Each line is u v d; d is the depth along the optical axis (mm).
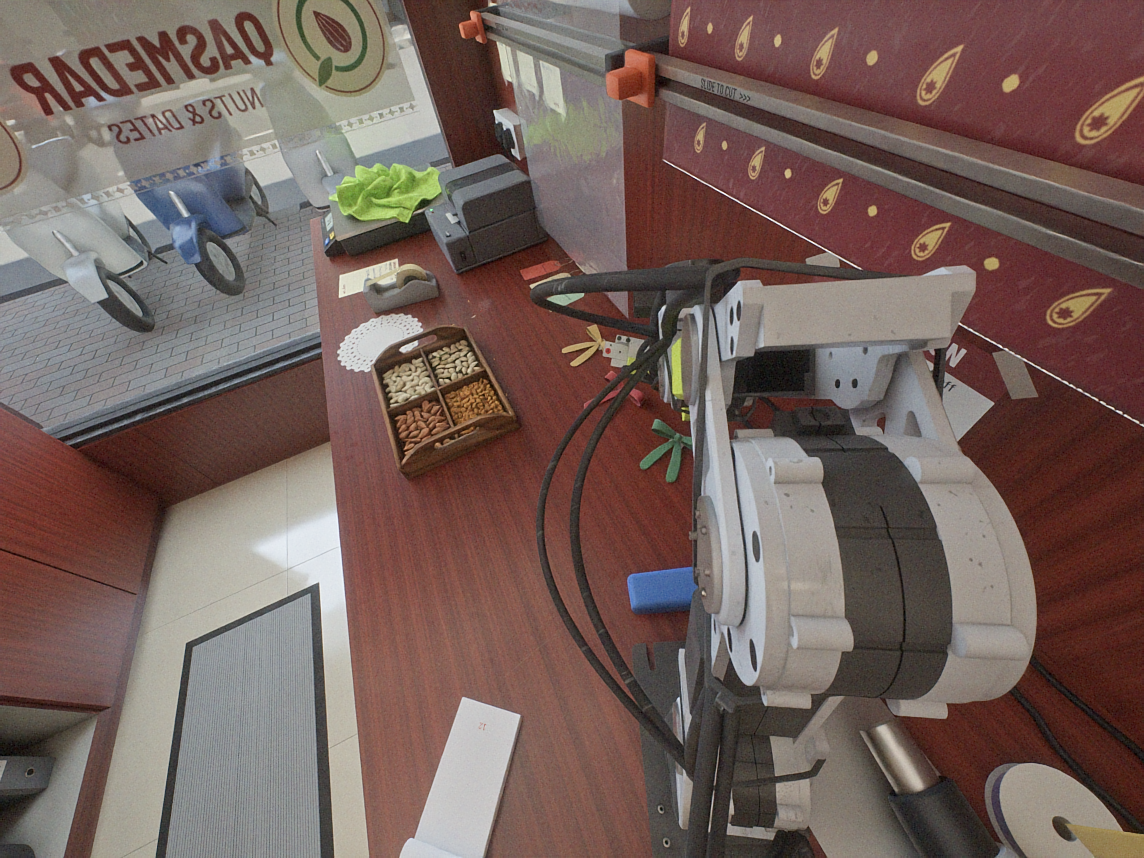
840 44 246
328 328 938
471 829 386
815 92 269
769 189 331
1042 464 355
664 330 293
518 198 943
